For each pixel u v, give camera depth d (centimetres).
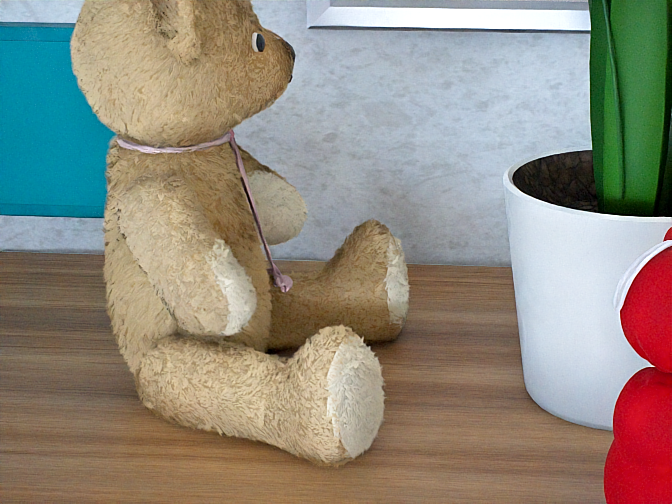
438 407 96.1
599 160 93.5
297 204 103.6
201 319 89.5
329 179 119.8
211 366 91.2
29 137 118.9
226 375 90.6
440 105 117.2
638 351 77.3
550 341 92.8
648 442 76.7
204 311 89.1
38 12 118.0
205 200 93.7
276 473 88.2
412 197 119.6
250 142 119.5
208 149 94.6
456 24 114.2
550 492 86.0
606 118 90.9
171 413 92.8
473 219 119.7
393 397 97.5
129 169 94.3
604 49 90.7
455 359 103.0
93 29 91.3
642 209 92.0
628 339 77.5
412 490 86.3
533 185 97.3
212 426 91.8
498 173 118.4
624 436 77.9
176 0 86.8
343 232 121.0
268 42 94.7
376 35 116.1
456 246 120.5
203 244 90.0
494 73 116.1
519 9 113.6
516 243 93.2
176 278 89.4
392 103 117.5
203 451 90.7
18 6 118.0
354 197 120.1
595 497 85.5
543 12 113.5
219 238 91.7
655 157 90.5
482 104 116.9
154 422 94.3
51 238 123.5
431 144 118.2
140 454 90.4
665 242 77.3
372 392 89.0
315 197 120.4
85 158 119.0
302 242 121.6
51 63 117.0
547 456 90.0
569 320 91.1
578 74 115.5
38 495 85.9
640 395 77.4
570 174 99.5
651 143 90.4
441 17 114.2
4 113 118.5
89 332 107.5
